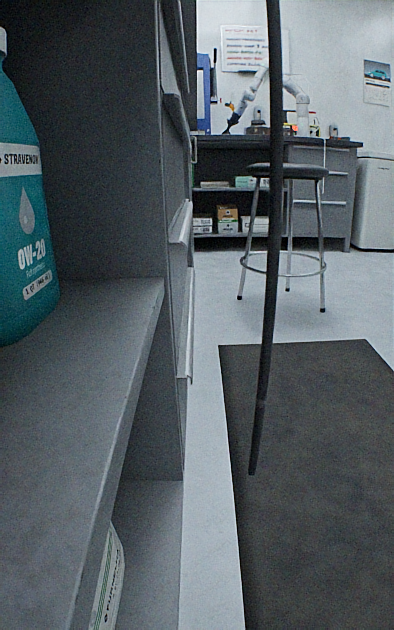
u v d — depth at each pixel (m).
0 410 0.145
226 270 2.016
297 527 0.503
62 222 0.314
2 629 0.054
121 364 0.187
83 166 0.291
